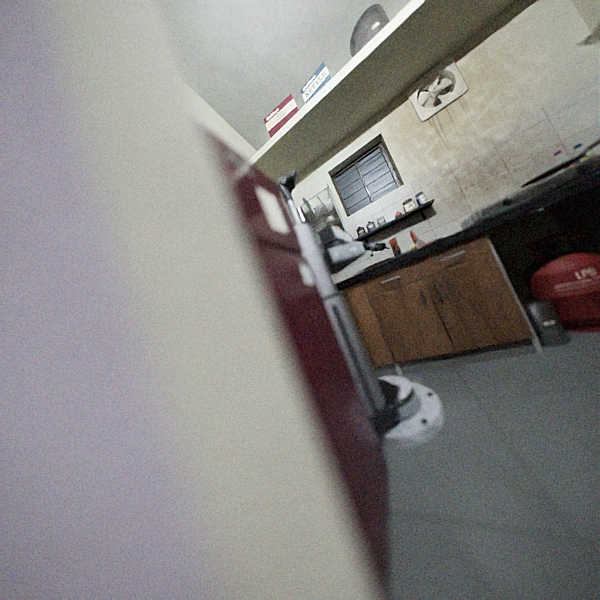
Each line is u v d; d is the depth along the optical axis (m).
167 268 0.137
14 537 0.061
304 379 0.443
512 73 1.384
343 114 1.682
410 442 0.794
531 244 1.175
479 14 1.332
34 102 0.107
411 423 0.850
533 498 0.508
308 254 0.933
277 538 0.134
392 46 1.323
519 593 0.383
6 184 0.087
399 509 0.595
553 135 1.323
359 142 1.885
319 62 1.775
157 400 0.105
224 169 0.481
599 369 0.812
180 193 0.173
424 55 1.458
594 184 0.887
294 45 1.599
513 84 1.386
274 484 0.147
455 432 0.778
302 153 1.929
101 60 0.154
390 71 1.479
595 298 1.012
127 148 0.145
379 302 1.380
